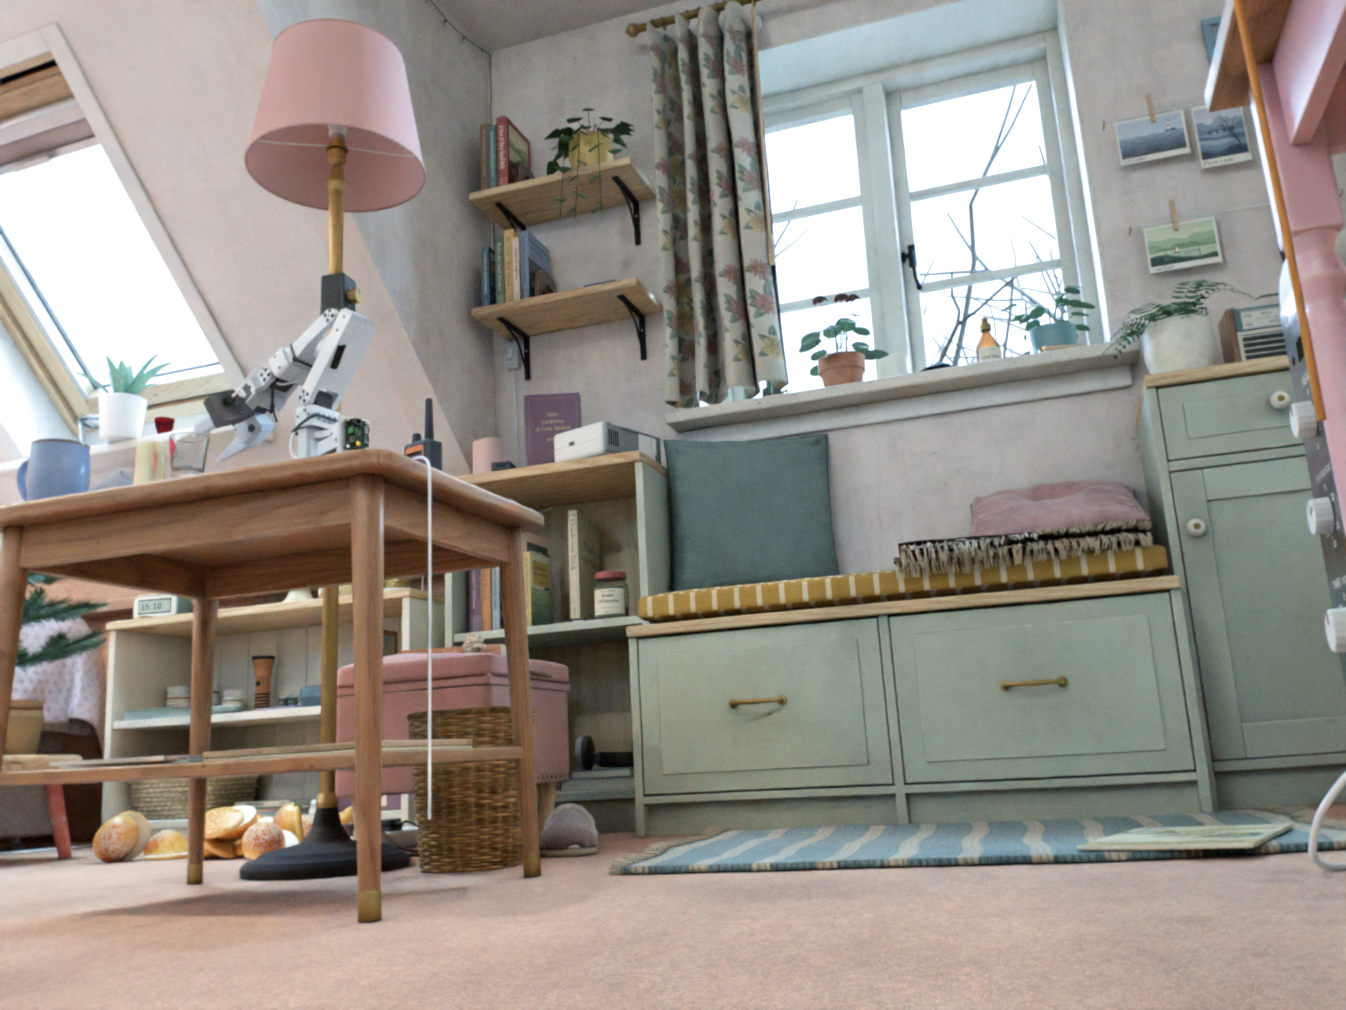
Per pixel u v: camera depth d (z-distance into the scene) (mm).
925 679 2105
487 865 1728
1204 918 912
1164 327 2294
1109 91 2701
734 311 2748
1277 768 2041
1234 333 2329
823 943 913
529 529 1694
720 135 2860
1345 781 1079
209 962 979
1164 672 1980
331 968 924
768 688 2198
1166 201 2608
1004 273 3005
